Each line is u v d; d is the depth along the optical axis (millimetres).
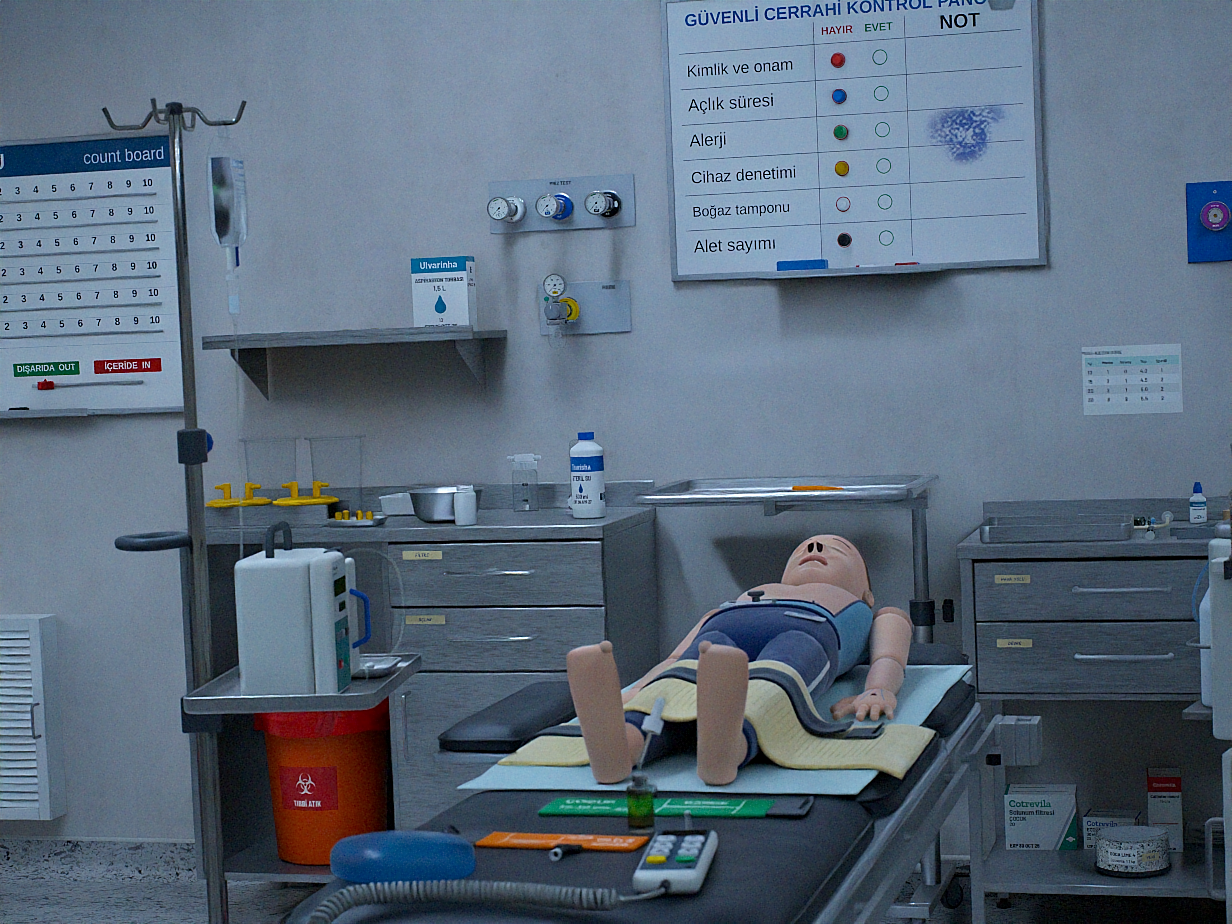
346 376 5655
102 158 5772
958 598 5297
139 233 5759
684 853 2283
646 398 5459
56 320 5836
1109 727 5227
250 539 5266
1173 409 5139
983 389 5249
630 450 5478
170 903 5629
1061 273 5185
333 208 5634
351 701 3051
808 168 5308
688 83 5368
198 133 5714
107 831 5914
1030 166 5175
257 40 5656
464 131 5532
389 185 5592
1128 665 4721
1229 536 3591
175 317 5749
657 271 5431
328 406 5673
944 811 2934
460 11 5514
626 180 5428
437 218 5565
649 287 5439
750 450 5402
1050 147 5173
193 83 5708
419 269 5420
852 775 2744
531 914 2198
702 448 5432
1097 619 4732
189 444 3215
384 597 5211
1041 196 5169
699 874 2227
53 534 5896
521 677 5117
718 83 5349
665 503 4956
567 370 5506
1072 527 4756
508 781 2795
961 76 5202
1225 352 5103
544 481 5540
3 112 5851
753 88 5328
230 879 5361
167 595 5824
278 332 5695
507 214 5392
